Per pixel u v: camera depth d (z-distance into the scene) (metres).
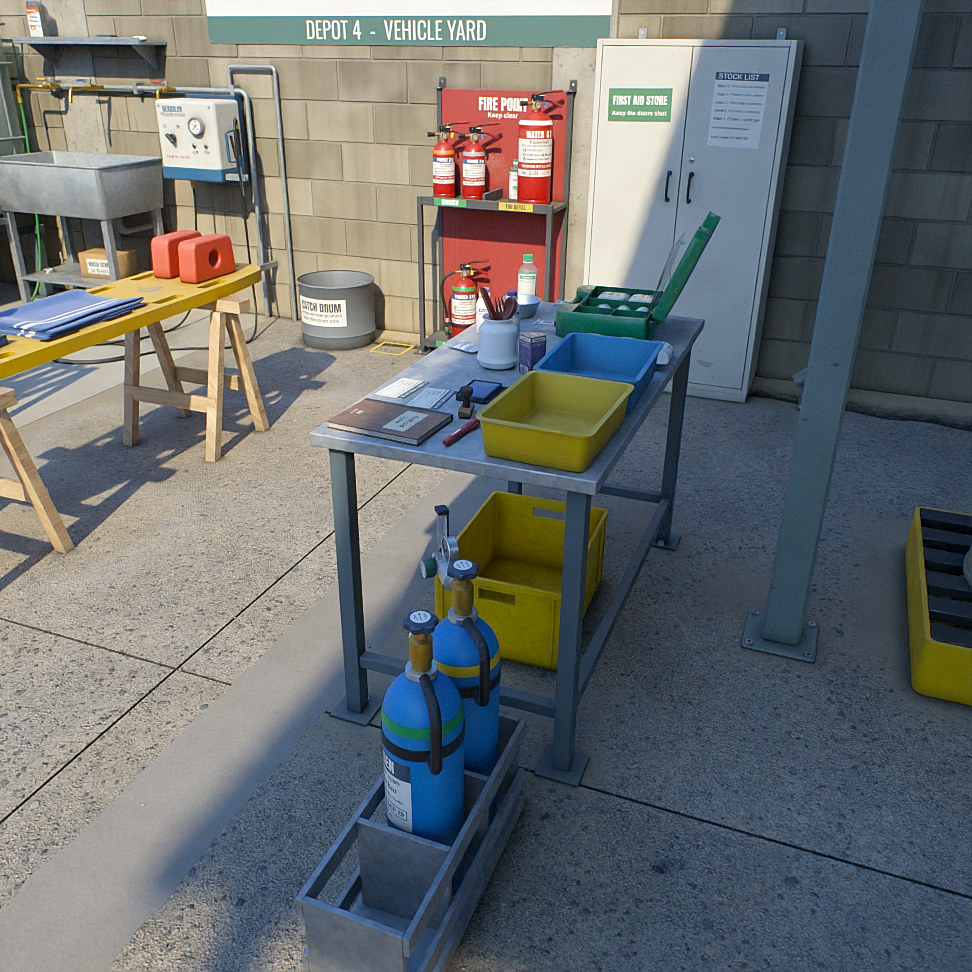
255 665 2.348
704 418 3.969
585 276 4.181
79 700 2.215
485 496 3.252
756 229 3.825
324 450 3.610
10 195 4.995
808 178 4.039
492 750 1.730
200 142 4.768
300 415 3.952
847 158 1.919
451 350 2.365
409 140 4.654
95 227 5.629
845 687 2.291
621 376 2.178
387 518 3.092
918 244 3.984
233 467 3.455
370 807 1.617
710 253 3.934
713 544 2.951
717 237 3.896
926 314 4.085
